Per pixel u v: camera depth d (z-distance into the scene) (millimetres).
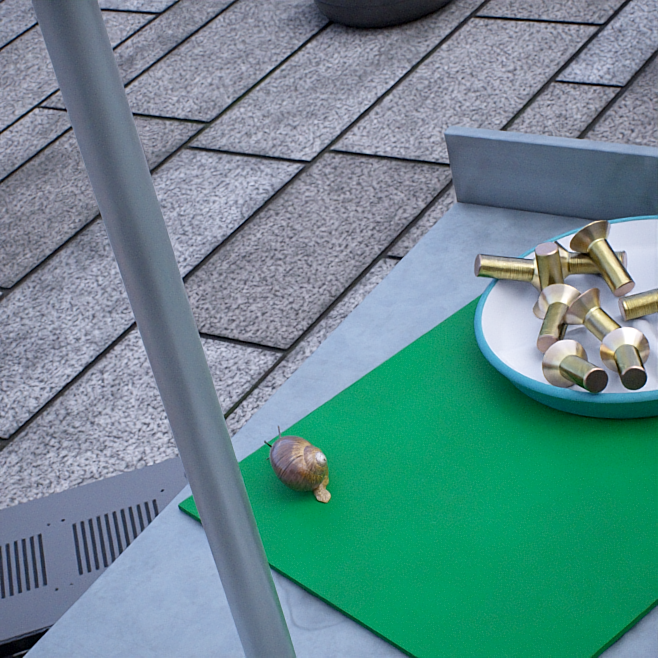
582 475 1024
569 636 917
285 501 1061
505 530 997
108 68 610
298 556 1016
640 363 1036
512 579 962
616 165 1228
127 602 1021
